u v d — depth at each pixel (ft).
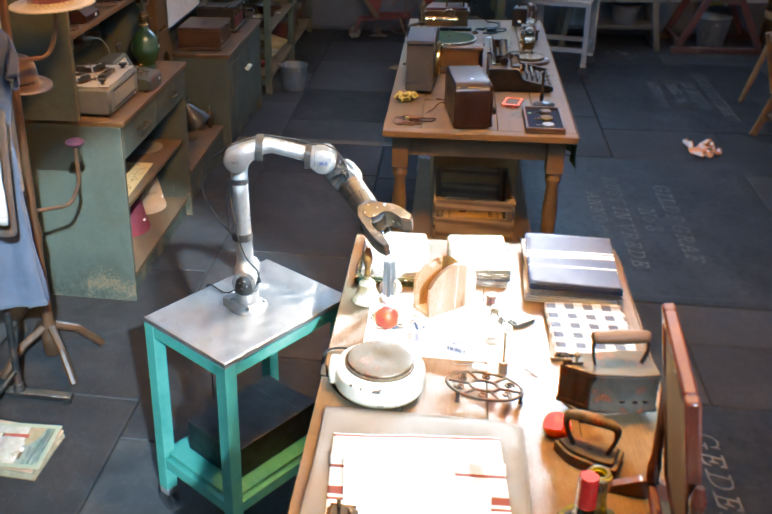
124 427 10.447
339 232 14.894
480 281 8.186
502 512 5.528
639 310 12.435
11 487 9.538
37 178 12.527
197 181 16.475
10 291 9.879
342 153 18.165
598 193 16.048
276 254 14.236
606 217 15.144
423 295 7.836
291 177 17.091
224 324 8.176
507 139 11.752
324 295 8.603
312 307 8.407
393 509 5.574
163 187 15.540
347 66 23.965
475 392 6.736
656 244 14.206
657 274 13.333
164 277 13.642
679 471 4.810
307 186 16.679
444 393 6.735
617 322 7.455
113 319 12.575
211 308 8.438
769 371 11.070
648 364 6.321
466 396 6.562
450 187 14.142
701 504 4.371
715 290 12.869
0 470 9.676
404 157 12.310
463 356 7.168
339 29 27.659
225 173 17.362
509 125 12.076
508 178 13.538
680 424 4.644
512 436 6.191
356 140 18.815
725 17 24.762
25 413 10.689
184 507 9.203
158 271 13.820
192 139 17.383
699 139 18.363
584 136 18.697
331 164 7.685
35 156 12.397
